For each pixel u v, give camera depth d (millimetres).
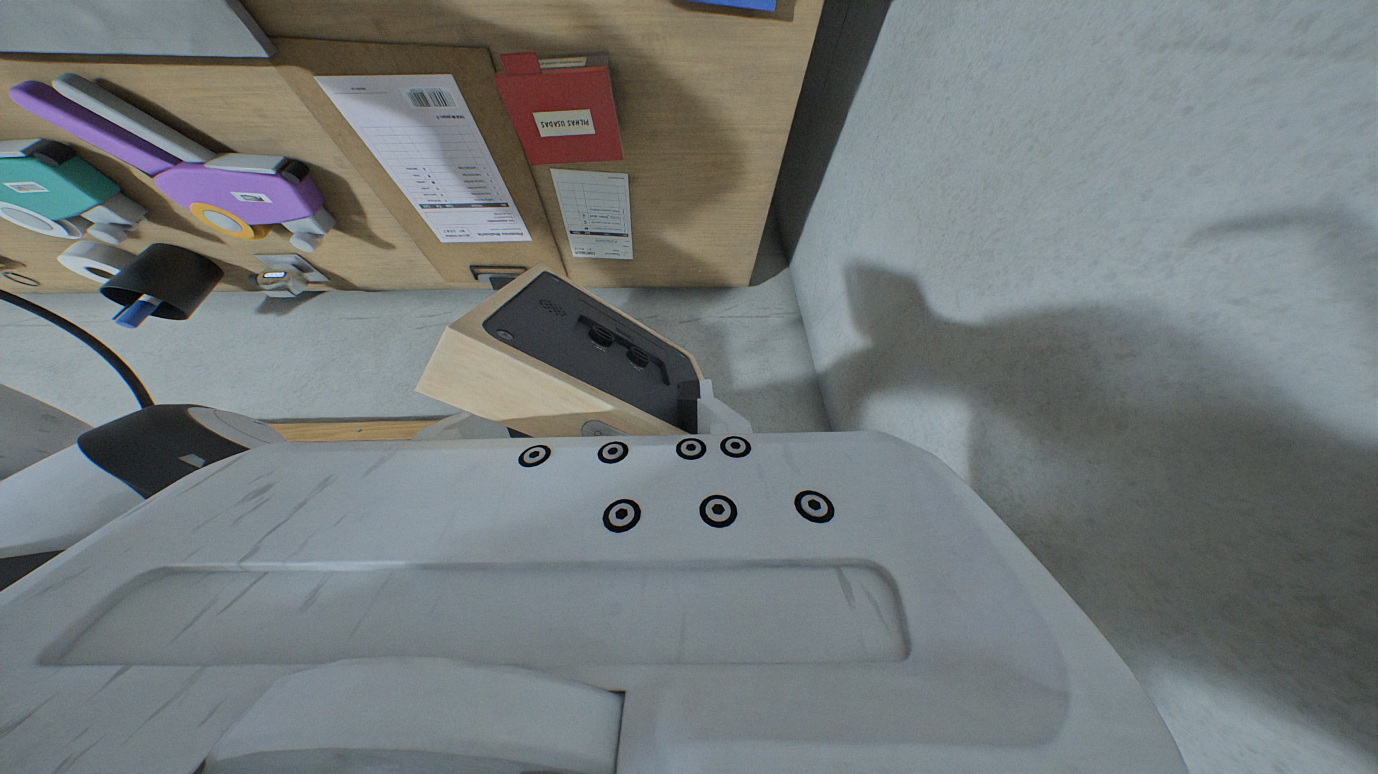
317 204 454
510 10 313
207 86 356
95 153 409
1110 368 187
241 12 300
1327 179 124
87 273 532
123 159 387
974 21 266
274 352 576
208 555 65
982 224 262
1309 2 127
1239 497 145
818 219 554
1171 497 165
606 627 54
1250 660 143
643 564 62
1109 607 189
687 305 643
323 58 336
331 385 547
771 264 701
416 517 71
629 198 481
